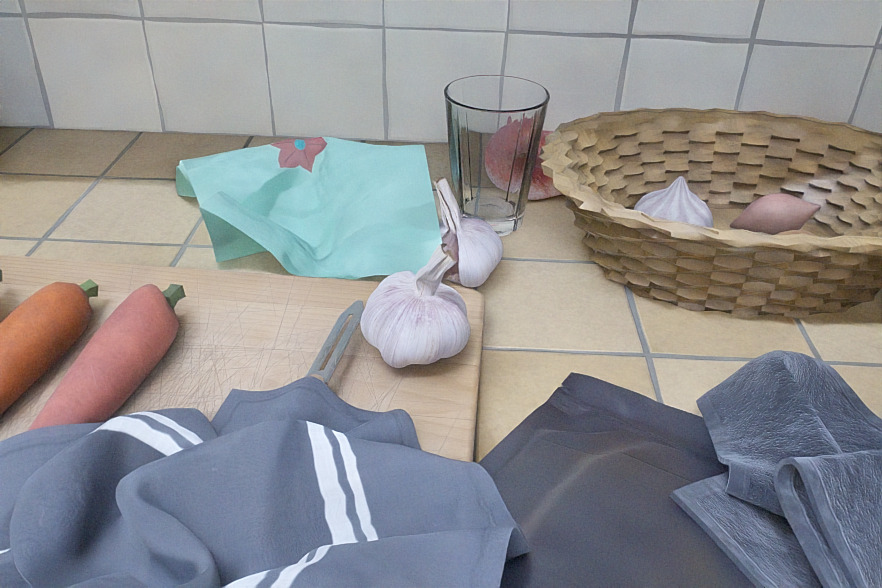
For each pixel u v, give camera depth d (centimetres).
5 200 59.8
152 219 57.8
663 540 29.1
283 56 66.8
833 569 29.2
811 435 35.7
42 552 28.3
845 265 44.8
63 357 40.9
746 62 65.5
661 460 35.6
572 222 59.0
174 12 65.1
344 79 67.7
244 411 37.5
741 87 66.7
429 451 36.0
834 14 63.0
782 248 44.1
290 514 30.5
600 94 67.6
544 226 58.4
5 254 53.3
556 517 29.2
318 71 67.4
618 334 47.5
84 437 30.5
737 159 59.5
